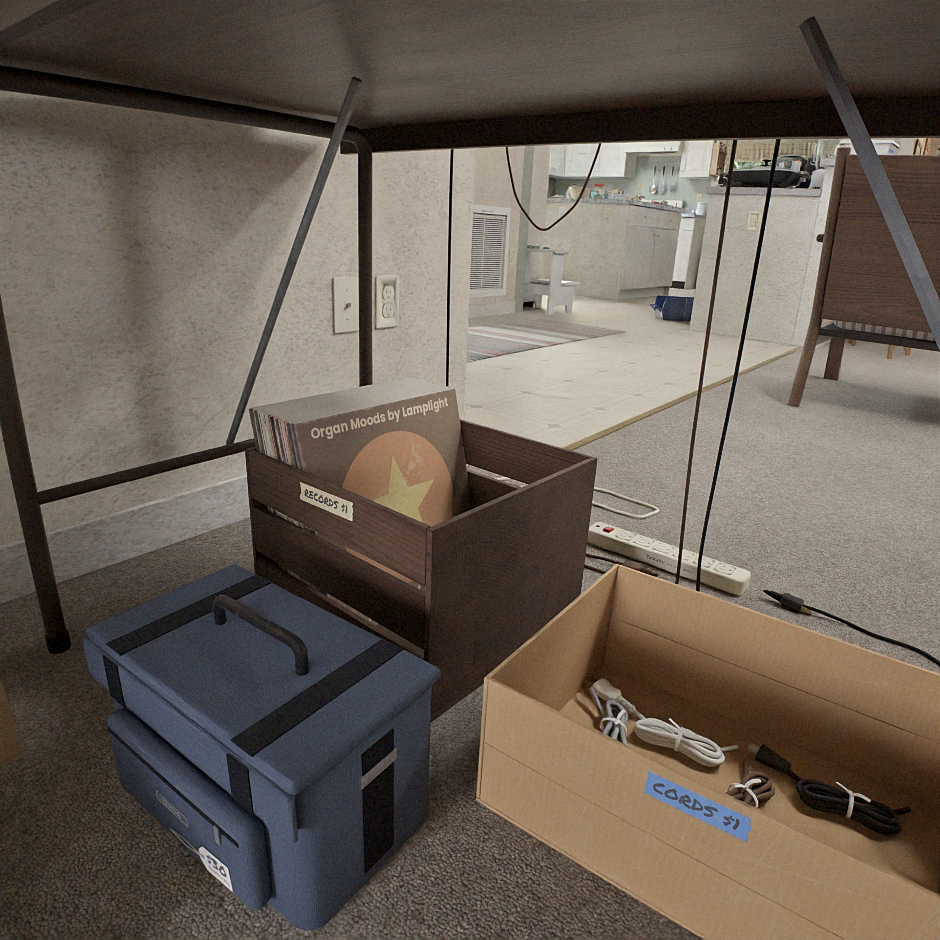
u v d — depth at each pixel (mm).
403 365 1541
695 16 458
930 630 1007
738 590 1083
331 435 874
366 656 591
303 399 938
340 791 503
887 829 626
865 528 1377
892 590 1125
